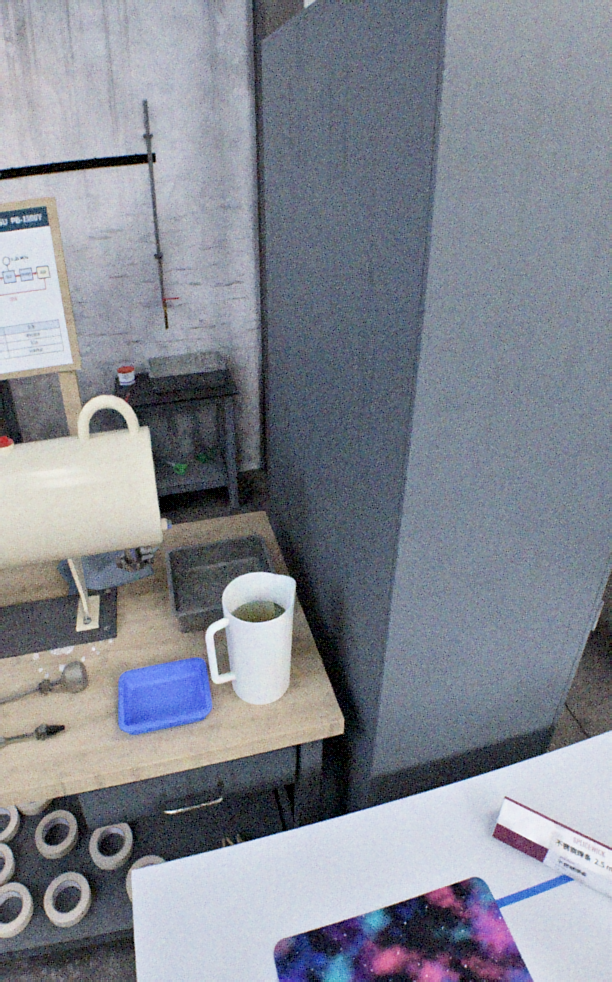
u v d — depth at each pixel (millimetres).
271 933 829
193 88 2488
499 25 510
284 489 1557
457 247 620
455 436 745
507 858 900
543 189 605
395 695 983
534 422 763
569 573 933
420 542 822
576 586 955
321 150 909
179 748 1008
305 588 1451
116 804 1072
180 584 1367
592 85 555
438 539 827
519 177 593
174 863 918
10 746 1016
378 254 751
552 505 847
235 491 3128
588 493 853
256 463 3543
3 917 1344
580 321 701
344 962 789
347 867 905
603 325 711
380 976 772
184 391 2859
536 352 709
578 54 535
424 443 739
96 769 977
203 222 2799
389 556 854
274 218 1283
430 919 830
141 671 1113
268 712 1065
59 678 1105
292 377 1310
